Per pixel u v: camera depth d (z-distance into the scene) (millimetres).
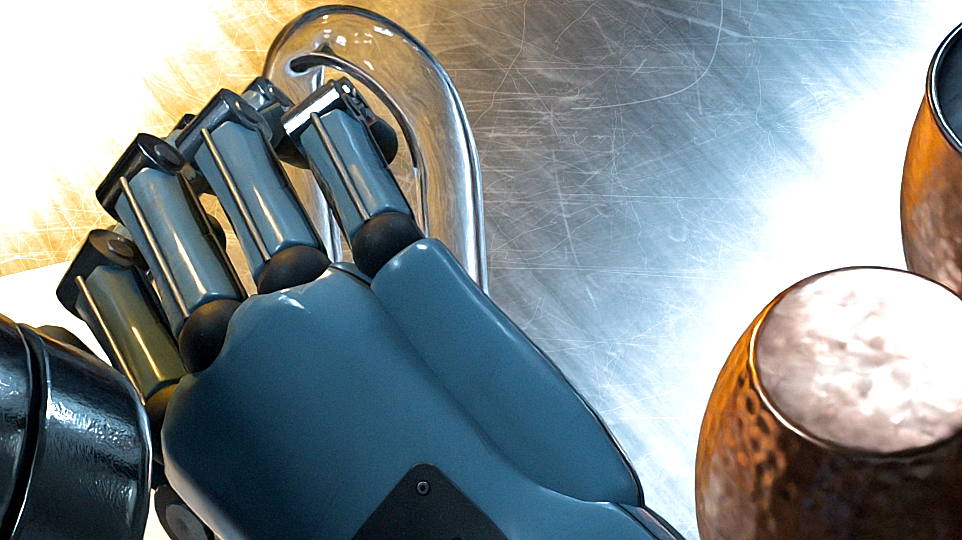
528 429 545
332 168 580
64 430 327
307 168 665
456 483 543
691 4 919
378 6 925
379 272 556
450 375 550
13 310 806
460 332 550
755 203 853
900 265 832
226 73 904
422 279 553
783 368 679
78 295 616
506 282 833
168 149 622
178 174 614
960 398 670
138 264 621
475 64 903
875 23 909
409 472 545
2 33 923
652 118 881
